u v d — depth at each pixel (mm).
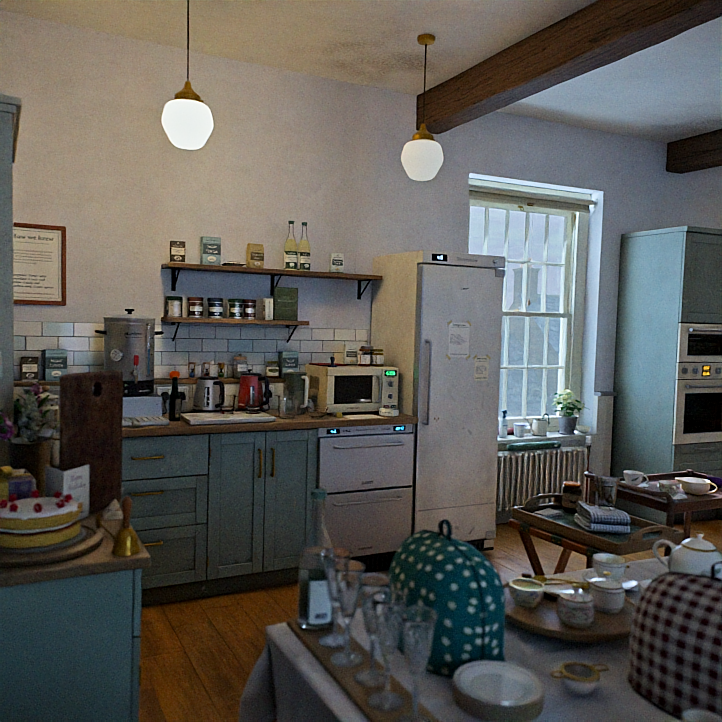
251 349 4364
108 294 3983
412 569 1504
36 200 3796
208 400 3947
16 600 1604
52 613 1639
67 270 3883
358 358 4349
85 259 3919
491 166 5089
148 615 3485
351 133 4584
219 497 3679
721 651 1238
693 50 3934
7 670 1606
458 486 4355
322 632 1564
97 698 1696
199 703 2709
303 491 3897
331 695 1331
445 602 1412
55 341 3870
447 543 1515
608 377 5728
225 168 4233
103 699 1702
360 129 4611
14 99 2266
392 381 4270
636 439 5548
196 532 3636
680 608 1315
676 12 2975
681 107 4924
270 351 4420
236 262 4131
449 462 4314
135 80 3980
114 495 2159
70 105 3842
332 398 4124
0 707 1605
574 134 5410
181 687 2822
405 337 4318
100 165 3925
